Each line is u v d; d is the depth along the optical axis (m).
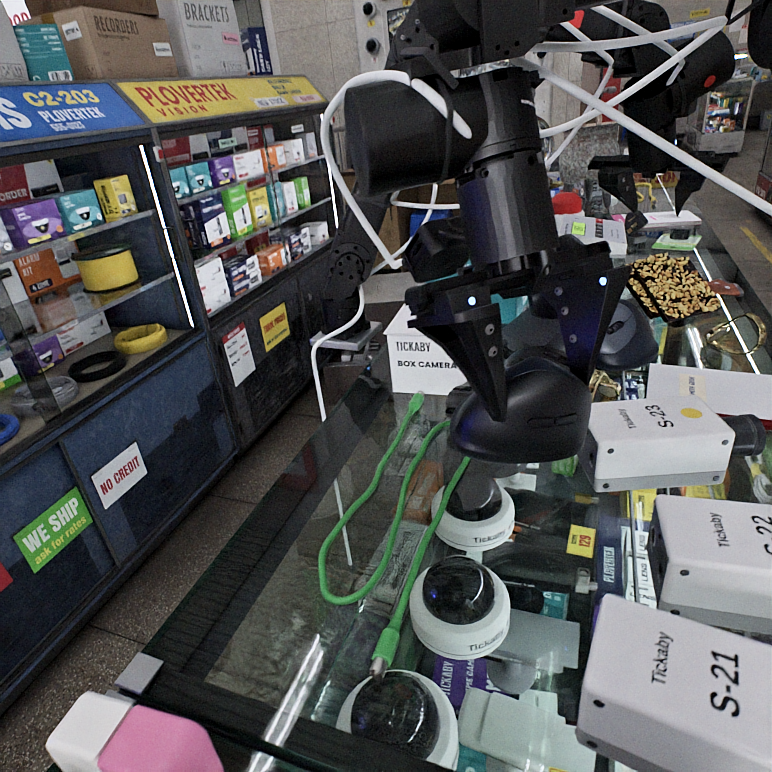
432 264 0.397
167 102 1.719
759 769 0.220
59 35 1.516
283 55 4.249
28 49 1.488
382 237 4.053
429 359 0.593
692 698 0.241
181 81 1.842
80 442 1.458
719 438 0.408
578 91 0.351
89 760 0.251
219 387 1.953
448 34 0.309
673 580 0.316
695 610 0.322
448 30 0.303
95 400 1.487
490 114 0.304
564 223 1.041
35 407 1.321
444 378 0.599
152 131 1.600
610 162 0.750
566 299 0.374
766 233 4.063
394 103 0.293
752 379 0.553
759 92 9.444
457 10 0.274
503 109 0.303
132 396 1.619
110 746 0.253
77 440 1.448
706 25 0.372
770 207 0.388
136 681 0.337
